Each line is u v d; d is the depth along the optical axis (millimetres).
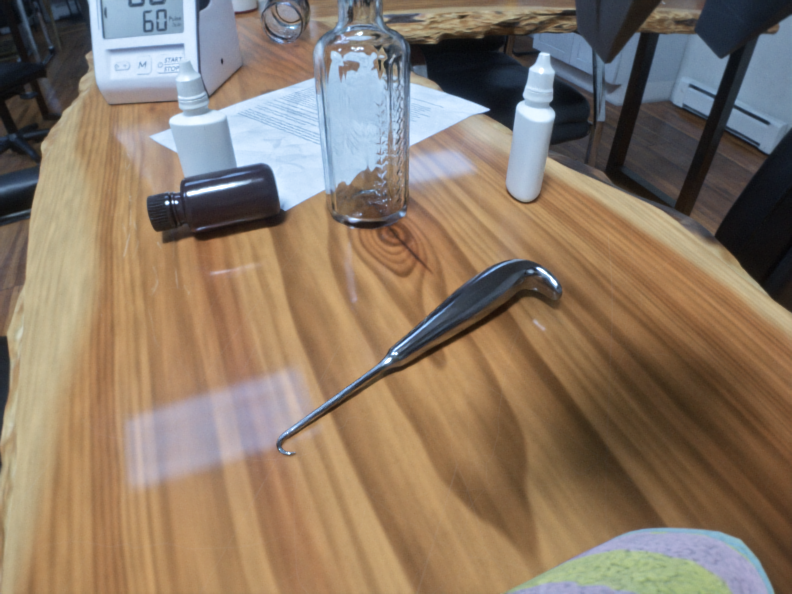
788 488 188
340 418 219
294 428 210
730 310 274
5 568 159
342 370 240
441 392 230
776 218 398
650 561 52
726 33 96
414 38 865
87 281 287
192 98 296
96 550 169
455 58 1483
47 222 339
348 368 241
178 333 256
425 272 296
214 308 271
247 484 194
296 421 217
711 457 202
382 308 272
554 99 1300
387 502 190
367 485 195
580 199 364
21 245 1604
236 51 587
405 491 193
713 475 195
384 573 169
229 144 324
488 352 249
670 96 2765
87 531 174
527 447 208
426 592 164
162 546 172
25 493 183
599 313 271
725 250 328
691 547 56
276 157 408
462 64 1441
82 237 323
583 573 53
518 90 1289
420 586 165
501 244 318
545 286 265
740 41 94
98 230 329
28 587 155
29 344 247
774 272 428
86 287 283
